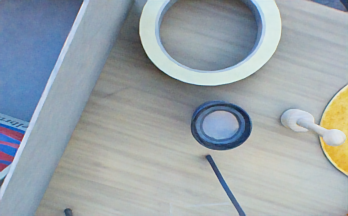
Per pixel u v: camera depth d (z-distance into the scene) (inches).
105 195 14.56
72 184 14.50
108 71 13.63
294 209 14.49
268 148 14.05
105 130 14.06
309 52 13.34
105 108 13.90
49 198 14.64
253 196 14.43
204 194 14.46
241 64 12.51
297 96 13.65
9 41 13.39
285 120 13.27
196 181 14.37
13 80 13.65
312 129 11.09
